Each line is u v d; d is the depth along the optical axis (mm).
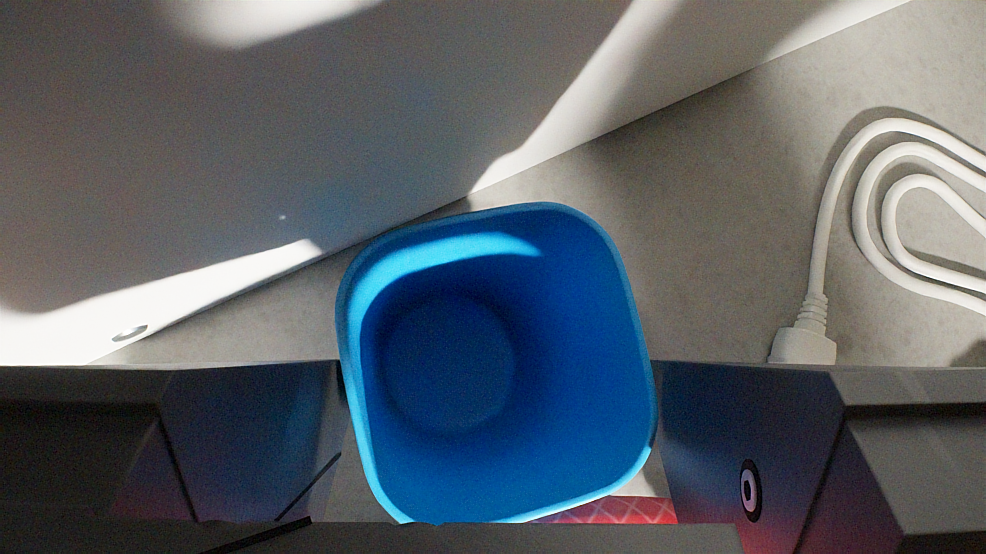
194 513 80
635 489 252
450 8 101
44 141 83
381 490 142
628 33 155
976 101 300
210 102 94
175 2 70
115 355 229
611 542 56
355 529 57
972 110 299
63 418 72
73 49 69
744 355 266
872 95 291
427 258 178
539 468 175
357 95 116
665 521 188
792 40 262
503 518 145
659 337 261
